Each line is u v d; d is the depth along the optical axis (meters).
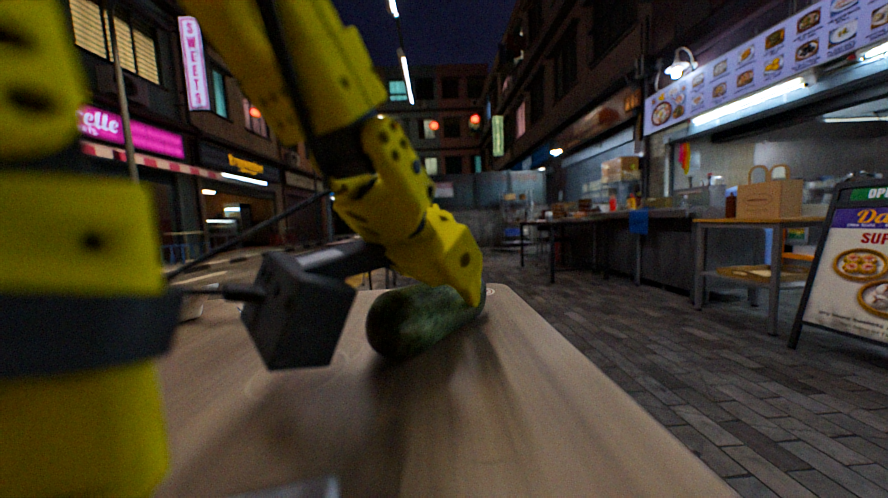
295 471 0.113
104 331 0.053
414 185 0.138
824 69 2.688
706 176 4.886
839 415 1.042
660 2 4.581
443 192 7.432
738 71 3.371
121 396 0.060
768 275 1.917
